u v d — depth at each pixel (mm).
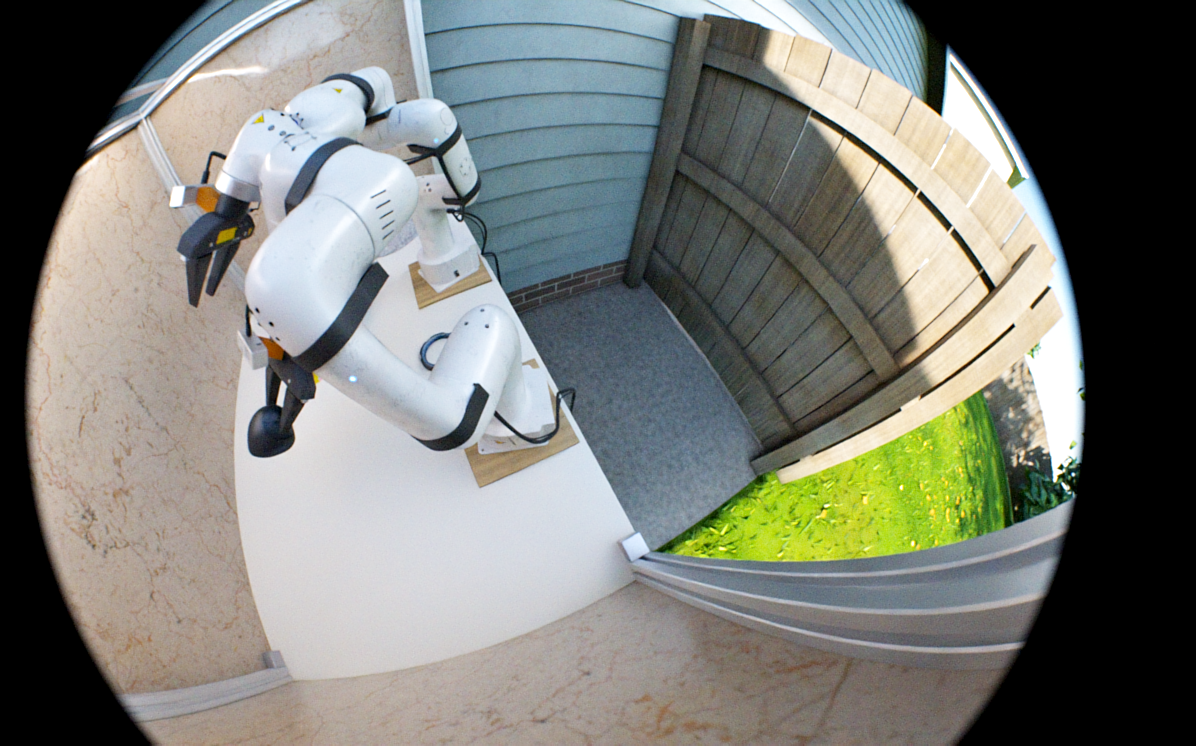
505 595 440
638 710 126
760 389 1323
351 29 224
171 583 156
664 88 802
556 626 392
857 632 64
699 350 1767
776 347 1170
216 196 141
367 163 151
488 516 498
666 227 1514
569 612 430
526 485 523
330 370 167
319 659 336
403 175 174
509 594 441
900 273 474
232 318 598
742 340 1372
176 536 221
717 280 1357
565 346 1748
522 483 524
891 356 604
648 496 1397
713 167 999
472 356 292
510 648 358
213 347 493
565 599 440
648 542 1302
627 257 1810
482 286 722
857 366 779
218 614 235
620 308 1887
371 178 152
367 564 444
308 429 549
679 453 1490
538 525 494
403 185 177
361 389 188
